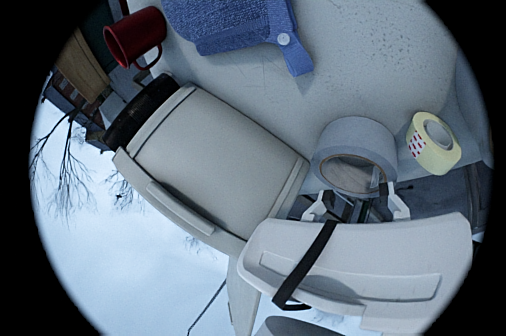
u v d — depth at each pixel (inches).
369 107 3.81
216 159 7.53
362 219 48.84
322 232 3.59
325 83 4.18
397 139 3.86
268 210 7.85
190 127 7.38
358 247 2.55
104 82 9.05
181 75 7.78
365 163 6.30
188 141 7.20
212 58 5.44
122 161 5.37
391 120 3.50
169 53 5.89
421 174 3.83
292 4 2.04
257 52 4.32
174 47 5.29
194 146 7.26
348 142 4.09
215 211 6.93
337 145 4.36
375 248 2.19
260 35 3.13
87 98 7.26
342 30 2.15
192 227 6.15
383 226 2.44
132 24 1.99
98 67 6.23
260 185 8.01
